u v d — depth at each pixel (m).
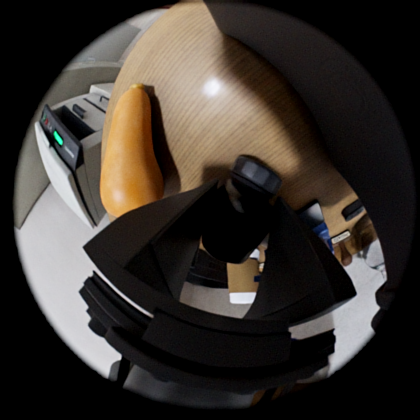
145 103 0.051
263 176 0.064
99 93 0.156
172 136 0.087
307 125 0.060
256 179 0.065
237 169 0.073
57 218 0.191
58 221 0.194
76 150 0.098
